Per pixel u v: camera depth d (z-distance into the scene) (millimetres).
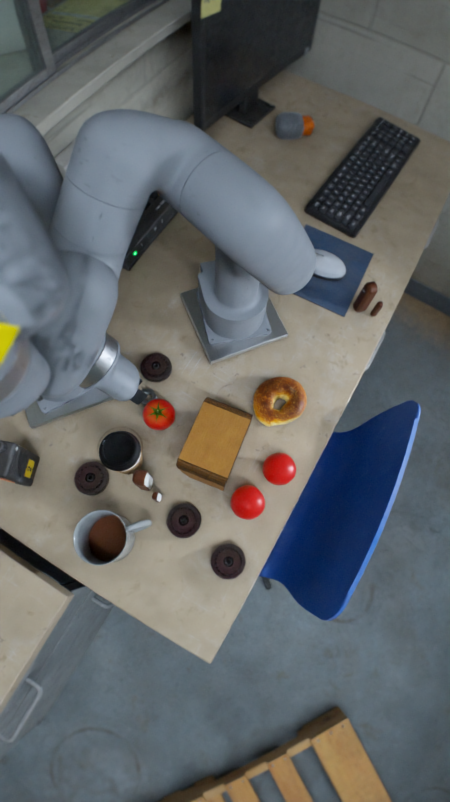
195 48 721
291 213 409
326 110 1076
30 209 225
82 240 374
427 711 1268
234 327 773
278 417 764
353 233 921
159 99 921
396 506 1483
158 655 1294
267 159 999
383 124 1041
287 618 1349
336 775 1108
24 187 383
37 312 225
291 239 430
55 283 224
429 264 1579
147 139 335
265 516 729
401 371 1654
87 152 327
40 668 764
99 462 745
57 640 780
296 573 866
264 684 1281
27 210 220
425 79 1021
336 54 1084
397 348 1686
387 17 923
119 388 532
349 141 1039
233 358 822
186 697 1257
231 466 677
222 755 1206
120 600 674
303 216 945
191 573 694
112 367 513
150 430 768
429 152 1047
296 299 873
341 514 832
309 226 933
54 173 399
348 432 1002
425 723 1255
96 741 1198
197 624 669
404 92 1084
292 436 778
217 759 1201
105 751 1190
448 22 853
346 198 950
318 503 959
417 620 1362
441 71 980
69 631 844
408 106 1114
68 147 754
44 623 621
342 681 1292
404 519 1469
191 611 675
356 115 1077
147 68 822
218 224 381
